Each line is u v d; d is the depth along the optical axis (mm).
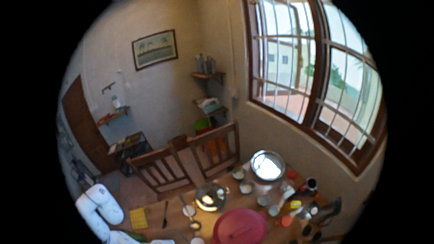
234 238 260
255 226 295
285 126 616
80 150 624
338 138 337
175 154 685
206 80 1562
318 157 422
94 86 617
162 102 1400
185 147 1867
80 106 501
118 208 123
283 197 455
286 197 449
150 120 1421
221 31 753
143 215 367
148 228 306
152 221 355
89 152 829
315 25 173
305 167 524
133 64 897
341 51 155
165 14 698
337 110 294
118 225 475
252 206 453
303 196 407
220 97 1343
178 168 1531
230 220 336
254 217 333
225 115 1404
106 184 1009
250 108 892
